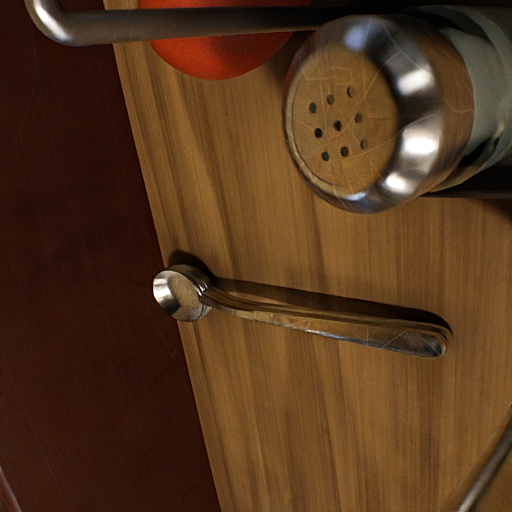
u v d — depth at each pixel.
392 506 0.267
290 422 0.313
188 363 0.394
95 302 0.672
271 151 0.235
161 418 0.796
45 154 0.587
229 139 0.255
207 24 0.114
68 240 0.628
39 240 0.602
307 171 0.105
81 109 0.607
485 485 0.071
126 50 0.295
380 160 0.091
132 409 0.751
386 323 0.209
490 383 0.192
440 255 0.188
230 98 0.243
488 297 0.180
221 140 0.260
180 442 0.836
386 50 0.084
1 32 0.525
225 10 0.118
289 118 0.103
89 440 0.707
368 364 0.240
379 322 0.211
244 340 0.318
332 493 0.307
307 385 0.284
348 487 0.292
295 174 0.229
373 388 0.244
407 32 0.084
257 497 0.391
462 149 0.095
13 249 0.581
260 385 0.323
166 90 0.280
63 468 0.684
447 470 0.227
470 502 0.069
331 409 0.276
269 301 0.281
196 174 0.288
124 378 0.730
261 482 0.375
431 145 0.086
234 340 0.327
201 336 0.360
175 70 0.267
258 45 0.172
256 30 0.127
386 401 0.240
